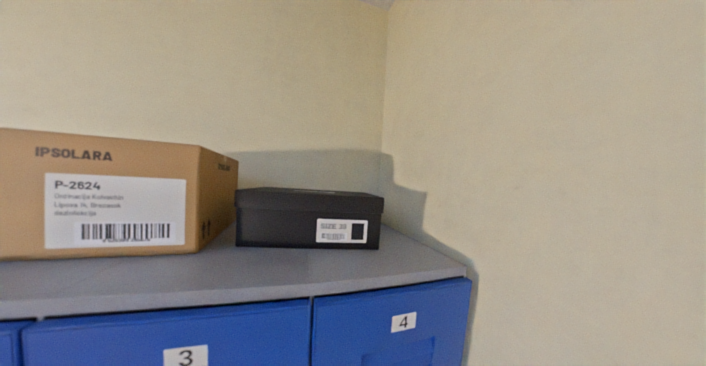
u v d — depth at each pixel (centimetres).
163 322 18.3
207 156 32.8
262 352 21.5
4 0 43.9
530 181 26.9
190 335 19.1
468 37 38.5
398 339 27.3
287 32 67.3
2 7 43.8
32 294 16.8
